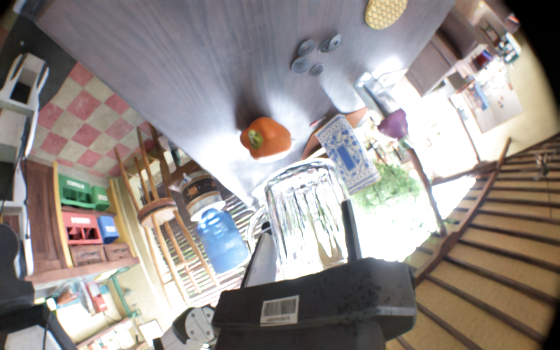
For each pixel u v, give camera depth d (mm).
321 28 164
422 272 2558
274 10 125
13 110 174
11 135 168
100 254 1110
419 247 3269
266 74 216
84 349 878
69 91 612
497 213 1821
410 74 1688
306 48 193
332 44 191
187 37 120
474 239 2137
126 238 1517
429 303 2057
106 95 845
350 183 484
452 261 2253
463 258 2103
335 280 71
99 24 62
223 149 356
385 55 253
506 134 2489
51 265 642
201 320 349
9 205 161
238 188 664
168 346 334
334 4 128
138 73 125
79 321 995
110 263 1151
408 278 60
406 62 297
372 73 311
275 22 140
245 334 82
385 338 70
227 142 339
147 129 1377
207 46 139
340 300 64
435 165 7985
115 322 1393
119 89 127
